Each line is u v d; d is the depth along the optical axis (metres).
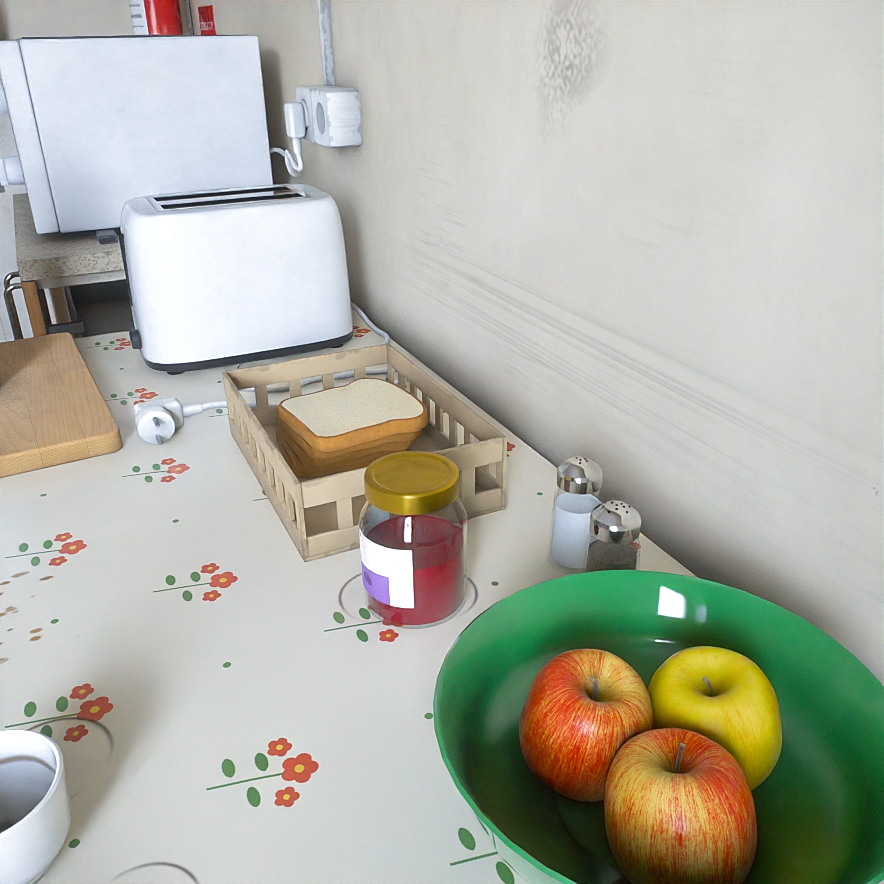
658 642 0.513
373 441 0.732
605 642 0.515
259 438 0.717
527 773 0.446
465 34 0.806
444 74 0.862
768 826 0.419
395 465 0.572
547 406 0.808
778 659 0.477
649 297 0.634
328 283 1.043
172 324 0.980
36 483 0.772
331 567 0.644
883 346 0.460
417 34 0.899
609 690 0.434
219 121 1.257
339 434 0.699
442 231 0.942
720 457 0.598
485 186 0.831
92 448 0.812
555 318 0.762
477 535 0.682
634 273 0.645
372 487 0.544
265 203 0.989
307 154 1.341
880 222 0.446
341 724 0.498
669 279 0.609
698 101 0.548
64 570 0.645
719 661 0.440
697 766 0.381
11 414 0.860
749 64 0.504
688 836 0.356
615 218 0.652
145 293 0.967
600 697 0.435
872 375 0.470
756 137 0.510
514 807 0.420
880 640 0.502
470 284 0.905
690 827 0.356
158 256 0.947
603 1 0.613
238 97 1.255
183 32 2.057
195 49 1.205
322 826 0.434
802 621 0.469
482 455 0.684
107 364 1.048
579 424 0.762
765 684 0.424
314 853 0.420
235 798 0.451
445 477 0.556
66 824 0.404
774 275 0.520
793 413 0.528
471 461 0.681
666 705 0.425
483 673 0.471
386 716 0.503
